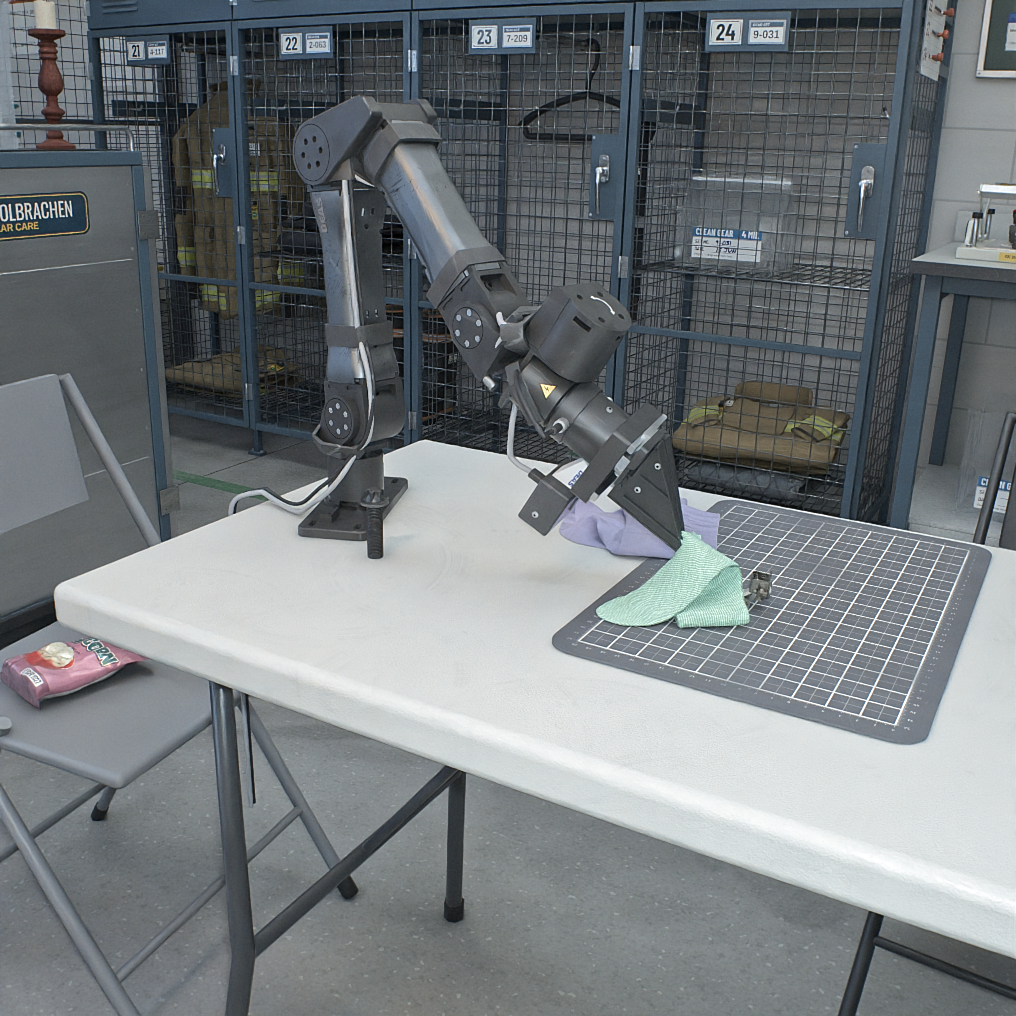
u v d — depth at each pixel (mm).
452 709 762
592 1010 1438
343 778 1956
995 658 858
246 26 3381
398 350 3827
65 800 1857
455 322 946
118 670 1373
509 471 1312
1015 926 579
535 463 1347
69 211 2062
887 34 2984
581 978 1495
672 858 1759
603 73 3436
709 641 870
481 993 1463
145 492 2378
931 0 2493
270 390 3922
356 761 2011
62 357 2115
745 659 841
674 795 674
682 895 1670
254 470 3734
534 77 3559
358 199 1027
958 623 914
